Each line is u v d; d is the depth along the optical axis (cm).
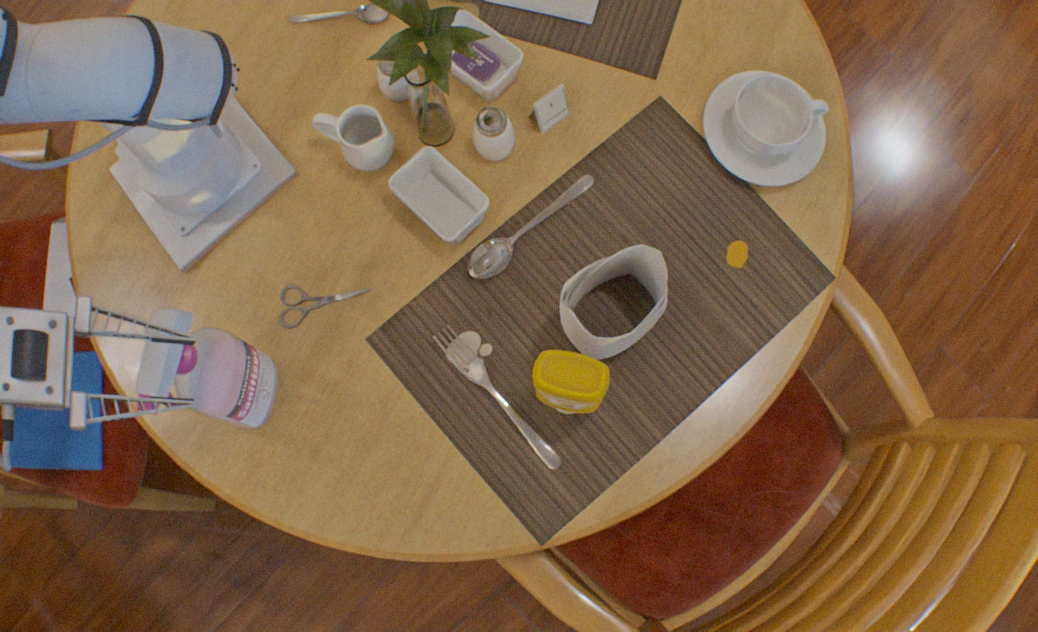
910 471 100.8
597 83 108.3
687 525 120.0
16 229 133.3
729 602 163.2
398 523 97.6
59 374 55.6
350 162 103.2
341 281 103.7
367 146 99.3
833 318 174.4
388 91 105.4
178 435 100.3
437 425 99.8
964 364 171.5
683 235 103.7
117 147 98.8
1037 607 159.6
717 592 122.1
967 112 183.6
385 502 98.2
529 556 102.9
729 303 101.9
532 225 103.0
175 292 104.1
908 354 172.4
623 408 99.6
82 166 108.2
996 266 175.8
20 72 58.5
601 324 101.7
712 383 100.0
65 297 129.2
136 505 132.6
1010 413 169.0
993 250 176.6
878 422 169.7
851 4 189.8
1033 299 174.0
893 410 170.1
